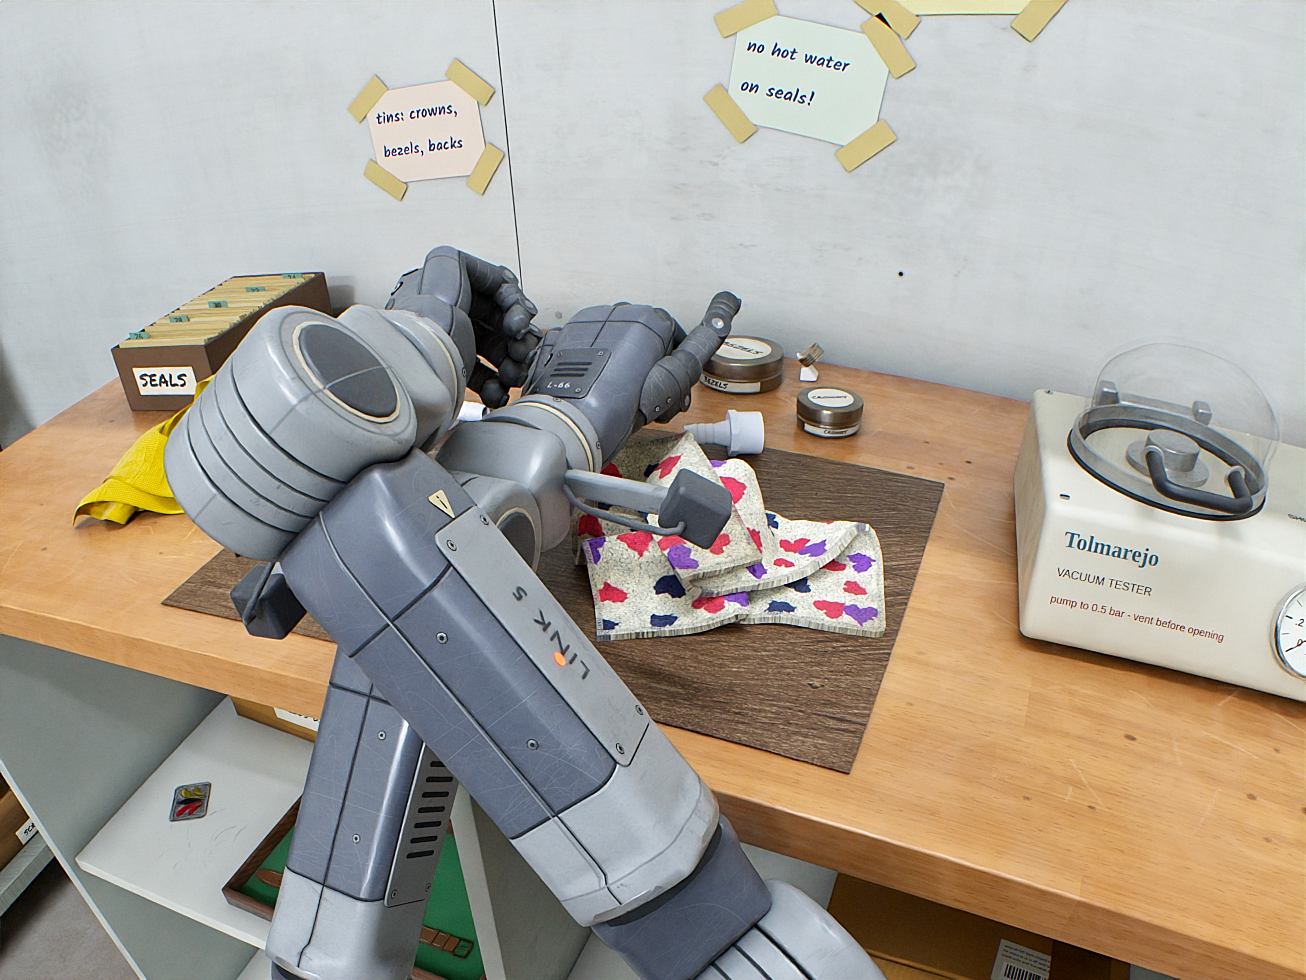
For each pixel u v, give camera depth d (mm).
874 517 556
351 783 410
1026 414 651
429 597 297
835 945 368
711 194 667
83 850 996
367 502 288
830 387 641
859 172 604
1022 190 559
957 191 582
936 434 631
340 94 715
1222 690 438
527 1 598
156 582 581
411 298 384
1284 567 392
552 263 770
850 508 565
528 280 792
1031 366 653
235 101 753
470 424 429
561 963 814
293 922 428
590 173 693
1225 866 367
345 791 411
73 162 868
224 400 276
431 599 297
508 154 707
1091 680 449
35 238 971
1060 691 446
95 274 982
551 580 534
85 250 959
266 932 902
